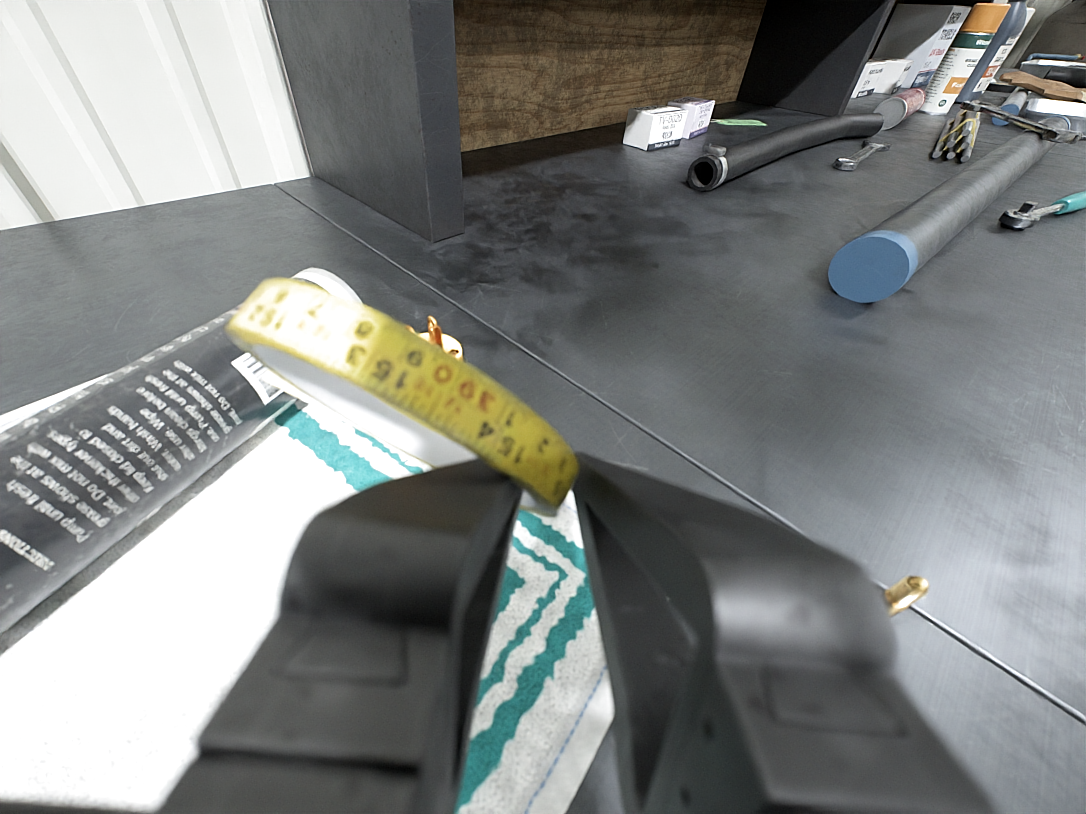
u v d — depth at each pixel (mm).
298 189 506
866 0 889
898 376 292
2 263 350
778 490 218
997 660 165
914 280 399
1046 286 400
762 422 254
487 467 89
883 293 349
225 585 170
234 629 158
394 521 52
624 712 73
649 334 316
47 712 139
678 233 458
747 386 277
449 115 361
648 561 66
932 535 203
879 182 627
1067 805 136
